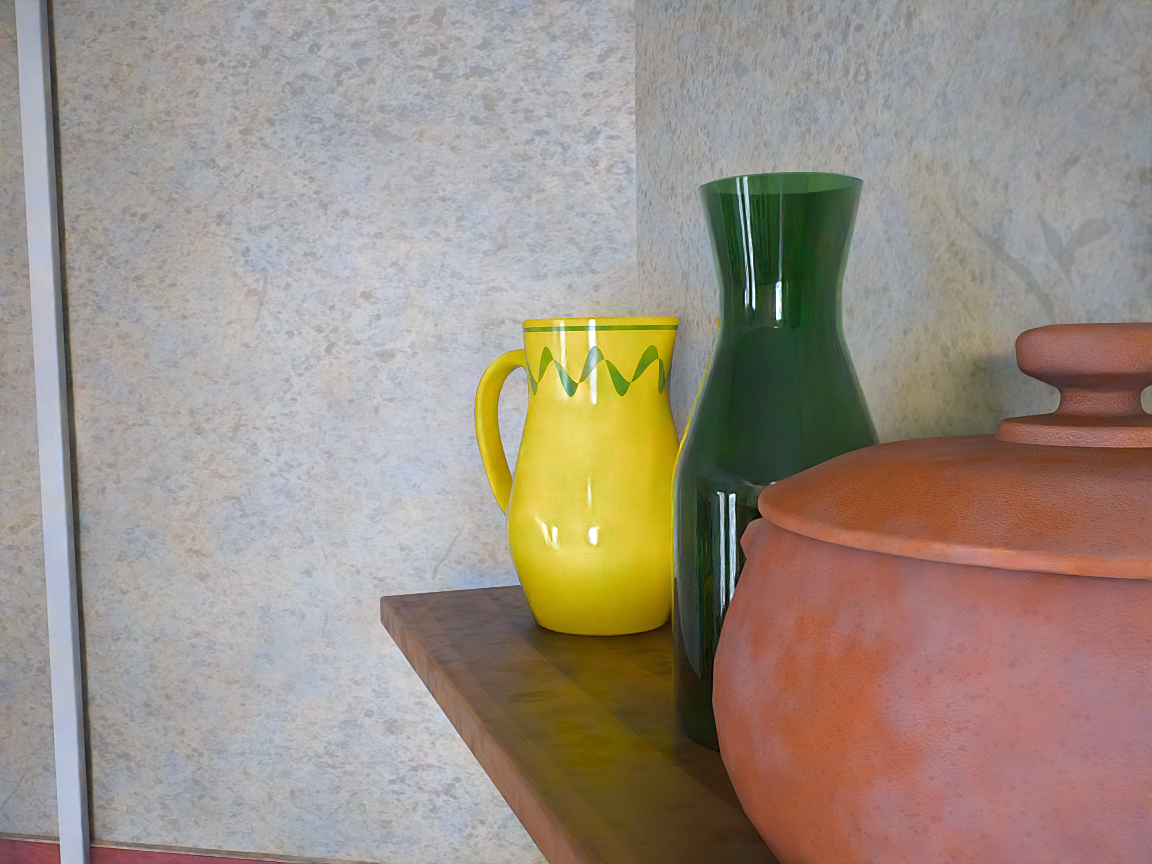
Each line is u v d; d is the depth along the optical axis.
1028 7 0.468
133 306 0.976
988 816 0.217
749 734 0.270
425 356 0.928
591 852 0.371
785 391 0.673
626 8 0.872
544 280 0.903
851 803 0.238
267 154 0.940
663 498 0.637
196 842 1.008
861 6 0.582
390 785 0.966
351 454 0.948
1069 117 0.449
